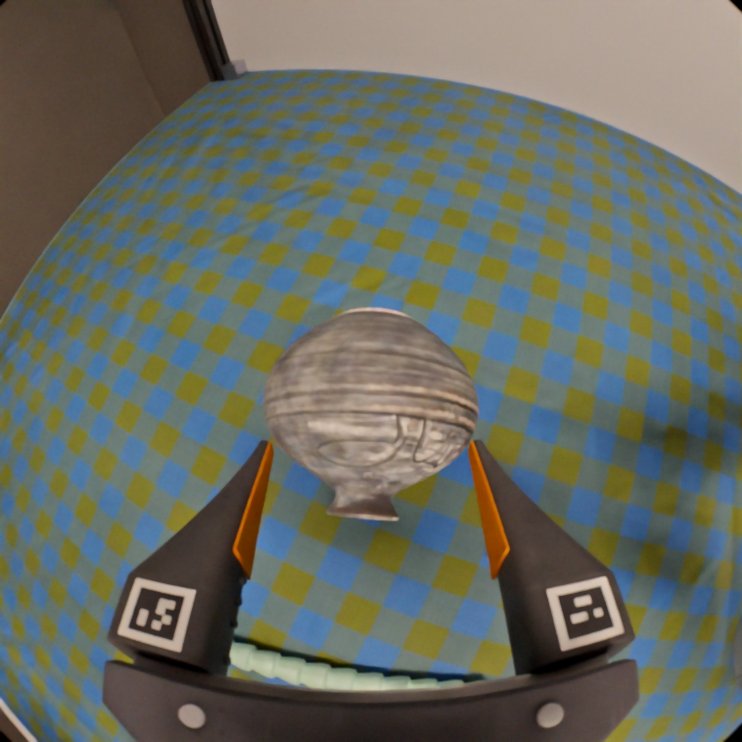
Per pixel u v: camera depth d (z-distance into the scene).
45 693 0.204
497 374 0.322
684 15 0.215
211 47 0.564
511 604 0.090
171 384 0.349
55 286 0.438
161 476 0.312
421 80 0.550
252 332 0.363
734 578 0.207
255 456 0.136
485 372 0.324
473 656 0.231
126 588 0.081
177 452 0.320
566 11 0.335
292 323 0.362
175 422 0.332
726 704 0.134
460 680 0.215
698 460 0.265
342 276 0.379
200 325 0.373
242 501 0.116
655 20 0.260
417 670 0.231
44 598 0.261
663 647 0.200
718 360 0.300
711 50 0.235
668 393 0.295
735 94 0.267
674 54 0.292
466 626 0.242
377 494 0.127
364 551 0.275
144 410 0.340
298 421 0.115
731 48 0.201
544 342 0.330
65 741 0.173
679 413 0.286
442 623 0.245
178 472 0.312
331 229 0.407
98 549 0.285
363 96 0.535
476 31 0.438
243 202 0.444
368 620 0.252
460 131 0.470
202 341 0.365
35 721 0.176
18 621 0.244
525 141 0.455
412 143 0.464
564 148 0.446
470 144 0.456
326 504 0.292
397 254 0.384
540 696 0.053
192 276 0.402
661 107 0.389
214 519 0.107
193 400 0.339
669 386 0.298
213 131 0.541
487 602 0.248
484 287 0.359
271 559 0.277
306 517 0.289
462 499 0.284
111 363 0.368
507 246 0.377
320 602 0.260
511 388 0.316
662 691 0.178
